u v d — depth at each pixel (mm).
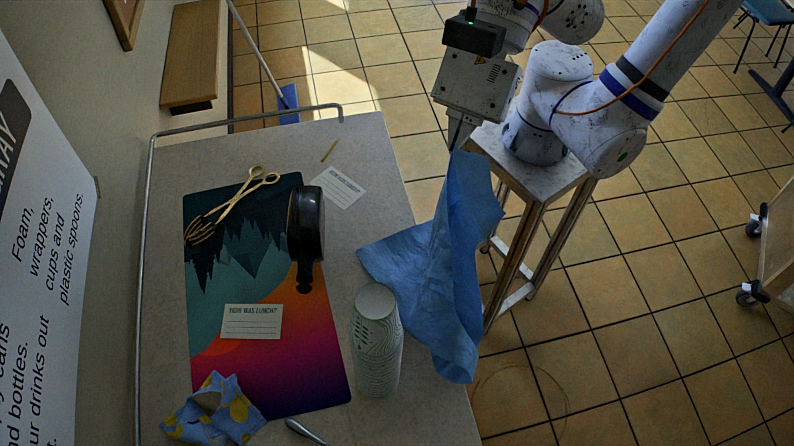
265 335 940
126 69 1092
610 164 1062
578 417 1774
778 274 1745
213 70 1412
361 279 1018
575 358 1913
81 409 648
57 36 745
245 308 972
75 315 692
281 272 1022
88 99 860
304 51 3043
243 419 842
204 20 1573
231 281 1008
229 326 949
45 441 532
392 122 2672
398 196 1142
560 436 1735
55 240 671
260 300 984
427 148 2562
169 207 1121
